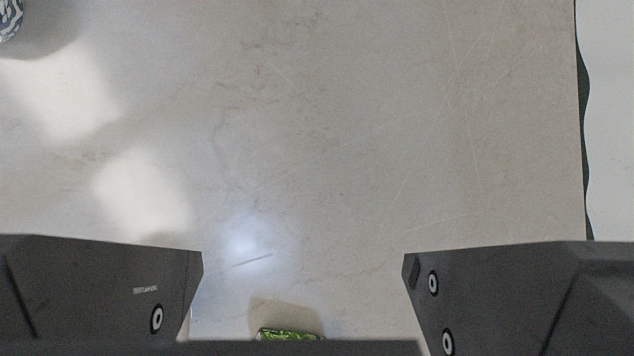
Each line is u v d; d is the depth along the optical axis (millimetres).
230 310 363
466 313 87
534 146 423
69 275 60
